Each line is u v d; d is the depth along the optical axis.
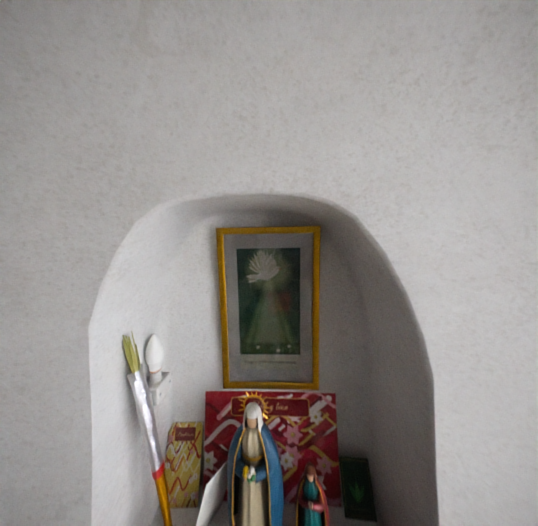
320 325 0.530
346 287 0.516
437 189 0.295
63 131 0.307
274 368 0.540
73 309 0.336
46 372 0.349
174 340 0.550
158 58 0.292
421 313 0.314
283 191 0.304
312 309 0.510
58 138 0.309
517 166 0.289
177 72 0.292
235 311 0.522
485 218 0.297
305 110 0.290
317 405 0.548
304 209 0.417
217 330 0.543
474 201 0.295
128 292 0.392
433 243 0.303
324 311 0.525
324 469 0.546
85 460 0.362
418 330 0.319
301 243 0.491
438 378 0.324
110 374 0.384
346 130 0.291
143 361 0.471
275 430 0.552
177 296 0.537
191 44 0.288
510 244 0.299
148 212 0.315
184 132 0.300
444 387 0.325
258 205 0.427
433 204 0.297
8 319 0.341
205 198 0.314
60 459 0.363
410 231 0.302
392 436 0.450
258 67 0.287
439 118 0.286
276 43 0.284
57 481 0.367
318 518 0.447
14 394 0.354
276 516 0.440
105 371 0.374
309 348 0.528
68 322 0.339
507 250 0.300
